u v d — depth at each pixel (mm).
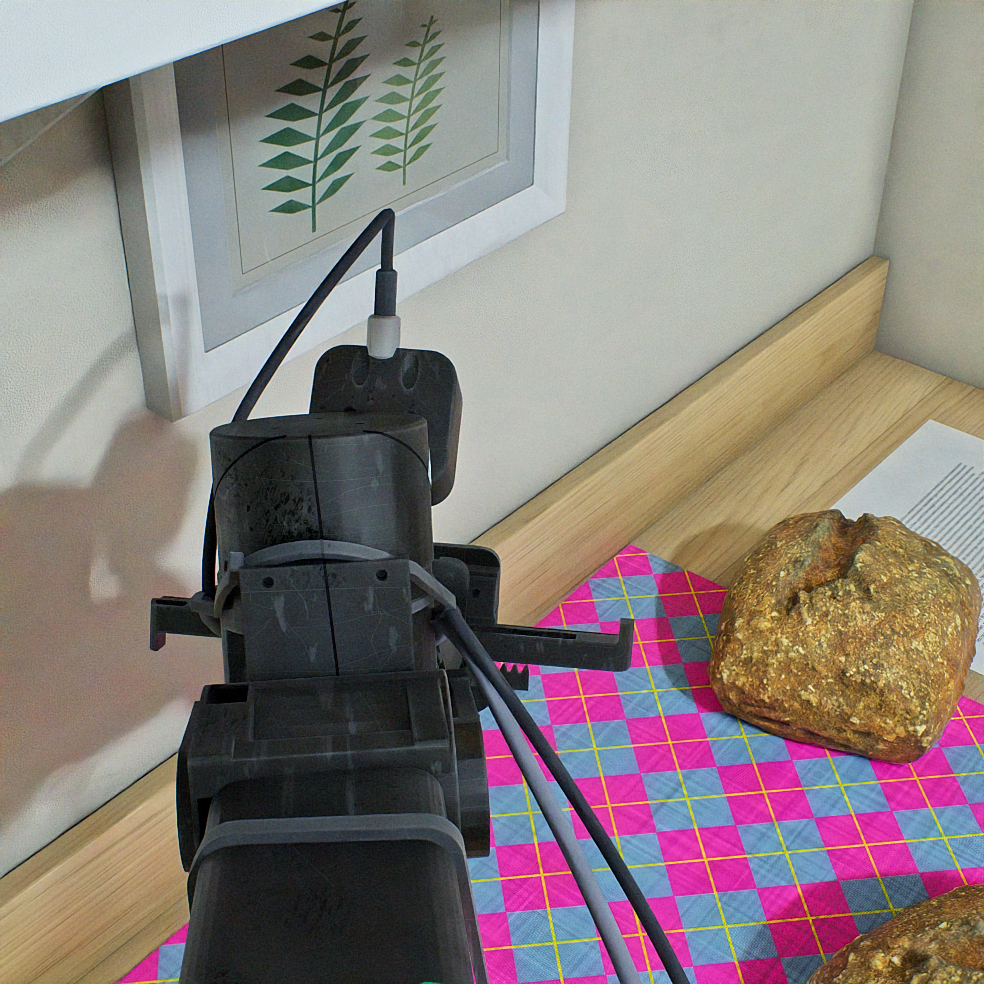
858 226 1171
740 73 947
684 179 943
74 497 652
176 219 609
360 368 506
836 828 831
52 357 614
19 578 645
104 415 647
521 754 421
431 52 699
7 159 348
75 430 638
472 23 714
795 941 771
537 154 789
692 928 777
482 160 760
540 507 934
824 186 1099
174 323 629
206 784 341
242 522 423
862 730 848
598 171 866
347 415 461
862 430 1150
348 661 415
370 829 309
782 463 1114
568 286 888
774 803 846
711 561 1021
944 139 1129
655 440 1008
